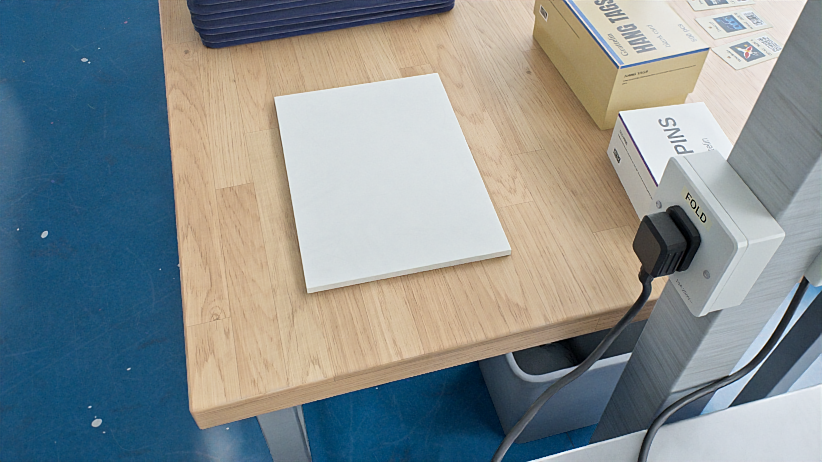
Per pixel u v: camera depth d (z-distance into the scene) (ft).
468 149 2.618
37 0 8.114
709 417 2.031
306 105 2.783
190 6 2.915
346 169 2.551
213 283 2.259
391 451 4.659
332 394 2.123
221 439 4.718
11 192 6.183
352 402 4.886
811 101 1.317
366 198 2.458
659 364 2.102
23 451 4.679
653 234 1.564
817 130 1.317
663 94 2.662
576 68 2.786
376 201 2.449
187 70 2.973
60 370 5.059
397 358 2.082
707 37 3.113
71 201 6.114
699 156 1.596
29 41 7.609
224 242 2.368
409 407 4.860
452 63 3.003
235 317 2.175
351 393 4.930
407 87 2.854
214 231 2.400
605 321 2.244
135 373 5.039
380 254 2.297
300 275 2.278
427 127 2.698
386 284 2.254
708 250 1.526
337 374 2.050
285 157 2.592
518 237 2.380
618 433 2.512
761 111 1.450
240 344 2.113
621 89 2.569
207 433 4.746
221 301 2.214
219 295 2.228
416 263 2.273
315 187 2.493
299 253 2.337
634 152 2.407
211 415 2.020
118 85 7.137
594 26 2.633
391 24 3.190
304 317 2.174
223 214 2.450
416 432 4.744
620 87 2.559
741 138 1.527
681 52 2.526
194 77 2.942
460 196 2.464
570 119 2.768
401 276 2.275
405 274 2.277
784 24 3.169
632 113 2.483
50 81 7.174
